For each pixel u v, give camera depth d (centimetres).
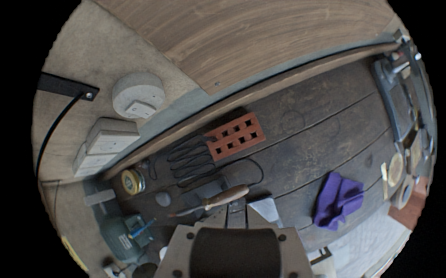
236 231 6.7
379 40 18.9
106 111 13.6
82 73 6.2
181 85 18.5
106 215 29.2
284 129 33.8
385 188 25.2
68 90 5.6
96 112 12.2
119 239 26.2
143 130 26.4
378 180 26.6
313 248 29.9
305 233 31.0
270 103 34.7
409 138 22.2
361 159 28.8
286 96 33.9
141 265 31.3
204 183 37.2
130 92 10.9
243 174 35.3
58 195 13.9
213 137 31.1
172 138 35.1
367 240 83.3
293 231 7.8
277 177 33.6
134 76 11.2
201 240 5.7
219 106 29.8
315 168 31.8
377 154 27.4
